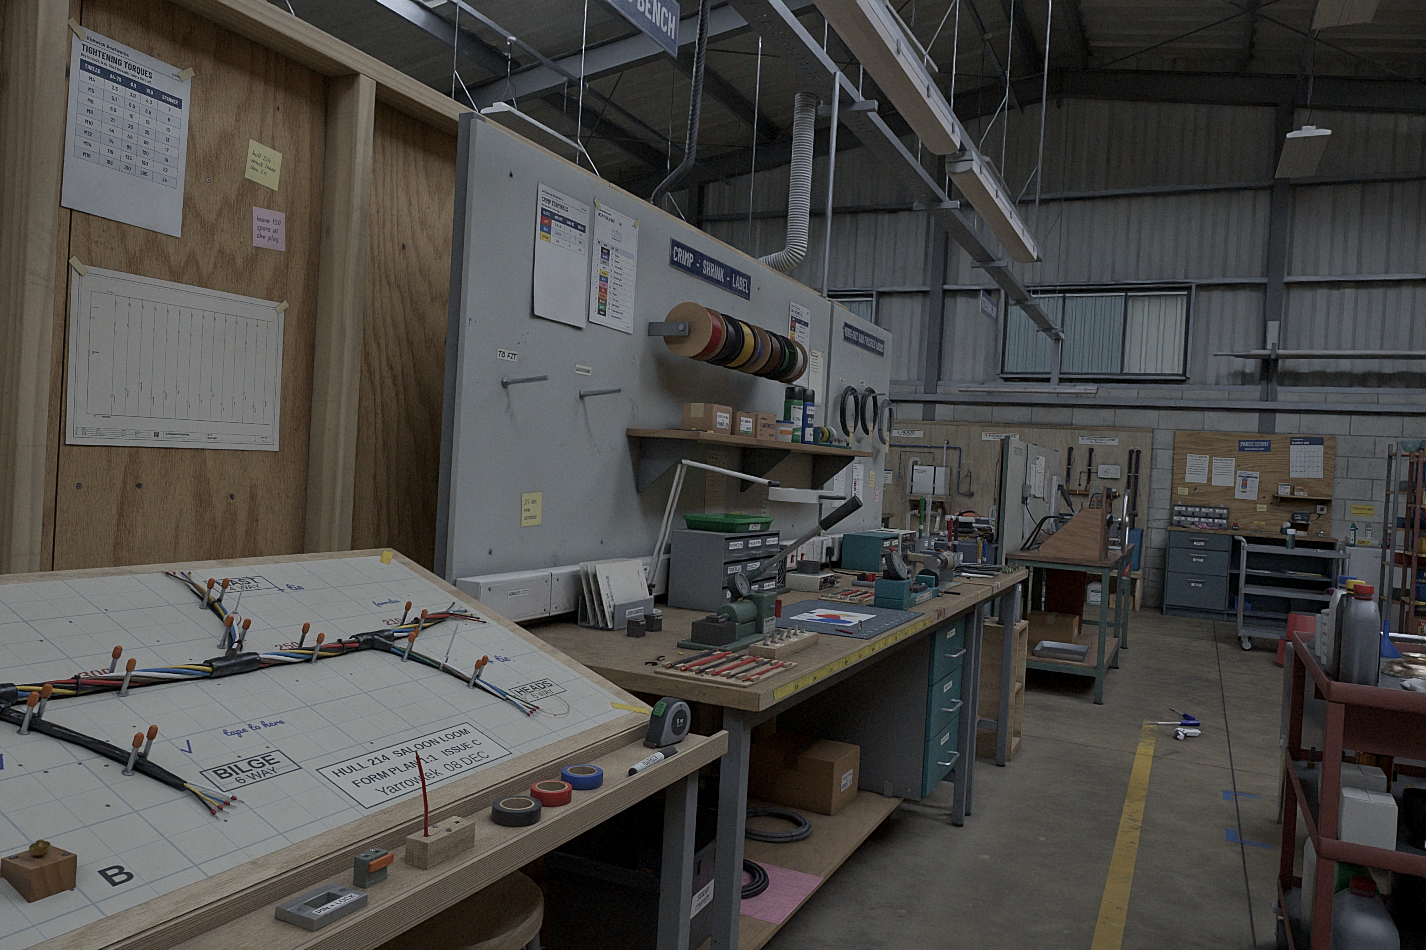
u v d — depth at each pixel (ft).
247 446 6.395
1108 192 36.969
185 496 6.029
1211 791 14.231
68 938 2.750
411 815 3.872
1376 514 33.076
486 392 6.976
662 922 5.350
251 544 6.470
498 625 5.993
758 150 43.303
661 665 6.371
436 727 4.577
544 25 33.104
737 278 10.555
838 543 13.393
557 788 4.434
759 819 10.024
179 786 3.499
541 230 7.428
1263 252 35.217
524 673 5.486
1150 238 36.784
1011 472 20.384
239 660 4.357
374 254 7.281
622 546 8.754
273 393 6.554
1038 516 24.247
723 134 43.310
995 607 20.366
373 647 5.076
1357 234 33.955
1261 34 33.437
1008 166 39.060
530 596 7.209
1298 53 34.191
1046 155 38.491
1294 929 8.514
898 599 9.607
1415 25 30.773
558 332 7.711
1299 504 33.951
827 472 12.864
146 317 5.739
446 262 7.972
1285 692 12.809
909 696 10.904
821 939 9.058
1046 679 21.663
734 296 10.534
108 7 5.450
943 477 38.203
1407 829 7.577
